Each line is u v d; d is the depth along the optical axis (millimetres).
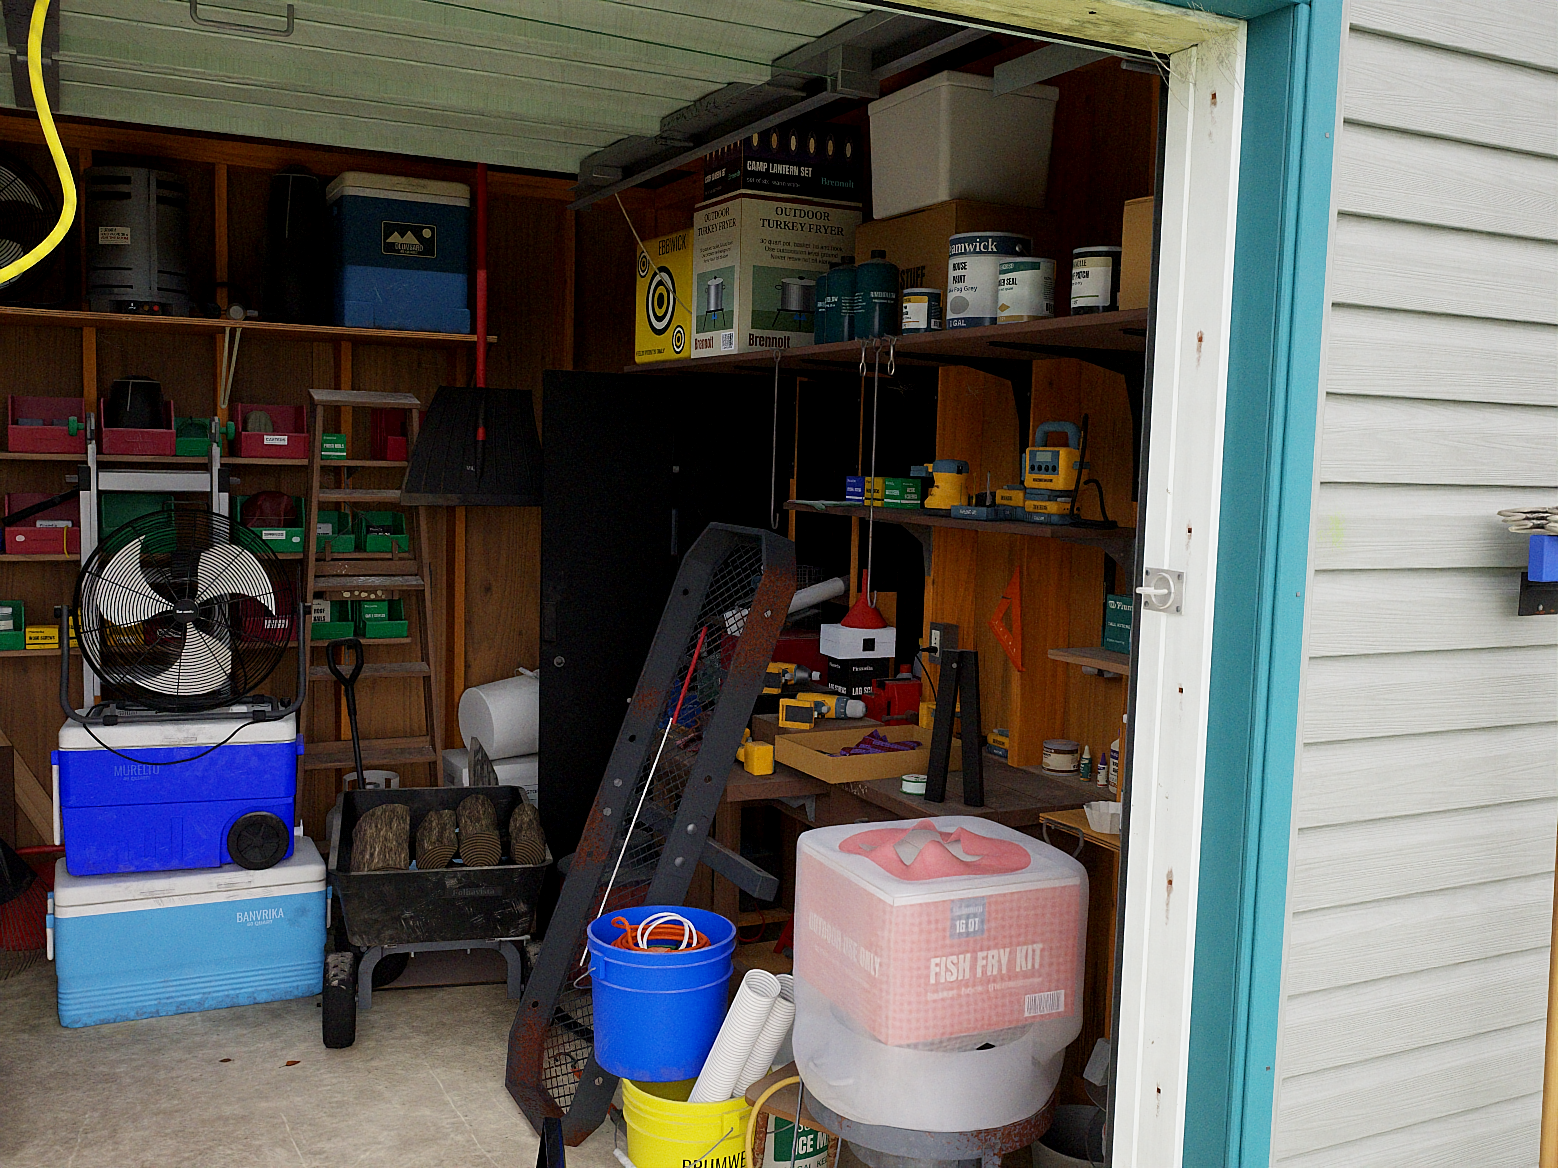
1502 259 1755
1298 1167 1760
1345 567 1684
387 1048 3913
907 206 3289
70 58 2593
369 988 3914
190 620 4079
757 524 4910
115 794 3995
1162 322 1717
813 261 3821
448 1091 3665
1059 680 3518
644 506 4634
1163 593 1700
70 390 4811
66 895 3928
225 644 4490
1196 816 1688
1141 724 1764
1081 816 3020
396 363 5275
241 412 4908
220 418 4896
